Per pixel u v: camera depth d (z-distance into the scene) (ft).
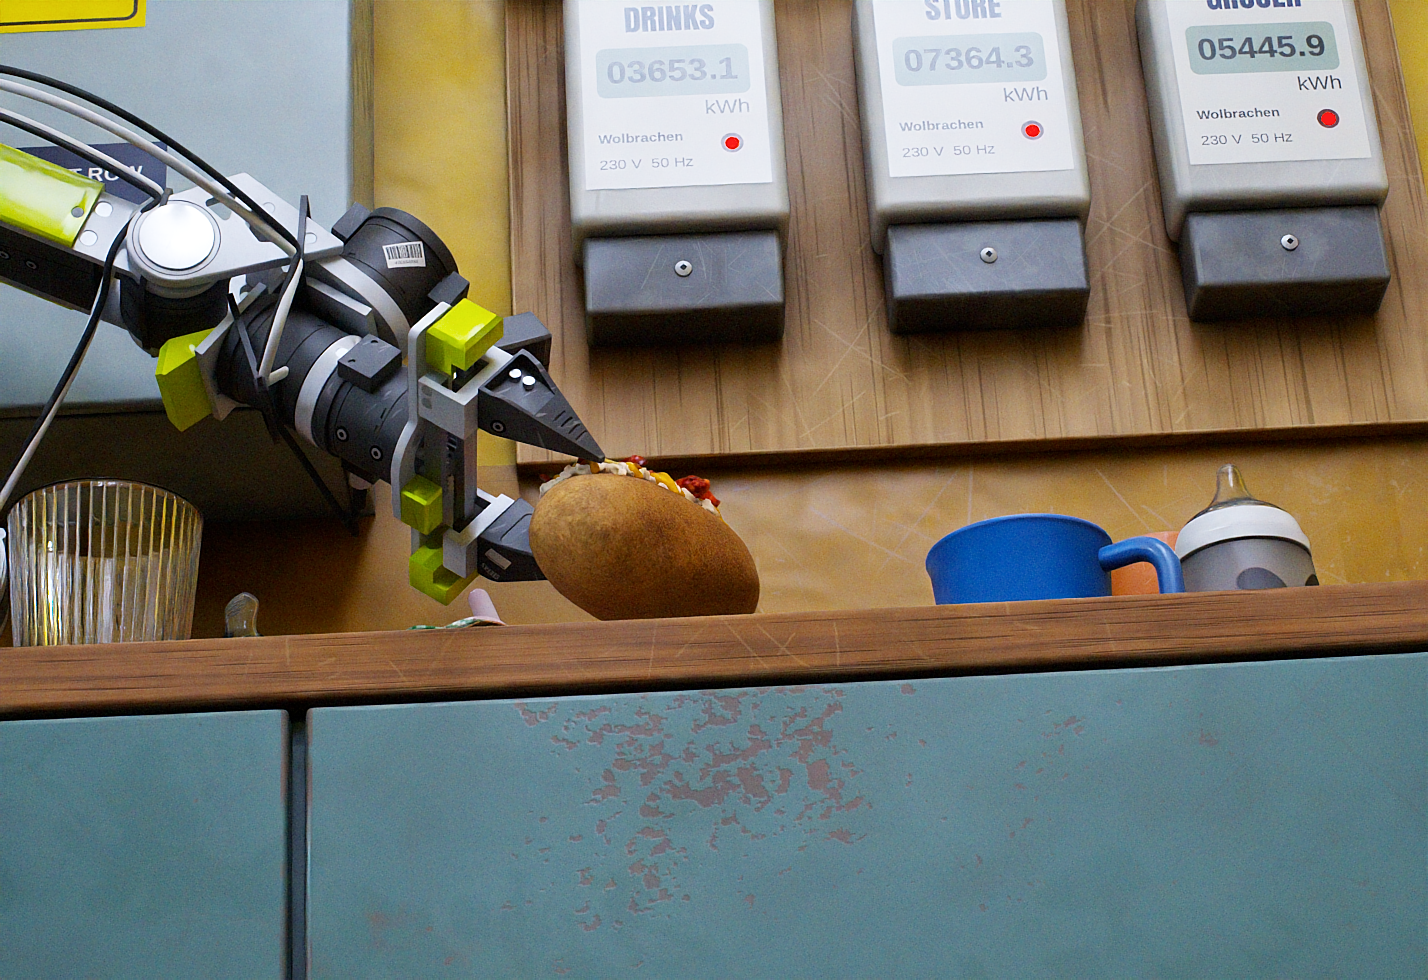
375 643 3.942
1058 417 5.813
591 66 5.960
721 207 5.815
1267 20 6.035
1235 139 5.902
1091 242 5.997
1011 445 5.802
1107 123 6.128
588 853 3.802
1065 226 5.852
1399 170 6.086
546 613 5.665
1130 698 3.910
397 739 3.870
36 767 3.844
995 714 3.897
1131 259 5.980
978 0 6.047
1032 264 5.811
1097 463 5.827
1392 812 3.841
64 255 5.008
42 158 5.559
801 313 5.912
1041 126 5.909
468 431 4.794
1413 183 6.072
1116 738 3.884
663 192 5.829
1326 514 5.783
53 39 5.684
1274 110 5.935
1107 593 4.454
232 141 5.583
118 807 3.820
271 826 3.812
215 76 5.650
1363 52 6.019
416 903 3.768
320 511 5.726
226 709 3.920
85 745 3.859
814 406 5.817
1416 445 5.855
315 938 3.744
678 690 3.949
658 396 5.823
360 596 5.675
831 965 3.738
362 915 3.759
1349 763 3.872
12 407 5.322
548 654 3.939
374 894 3.772
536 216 6.007
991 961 3.743
